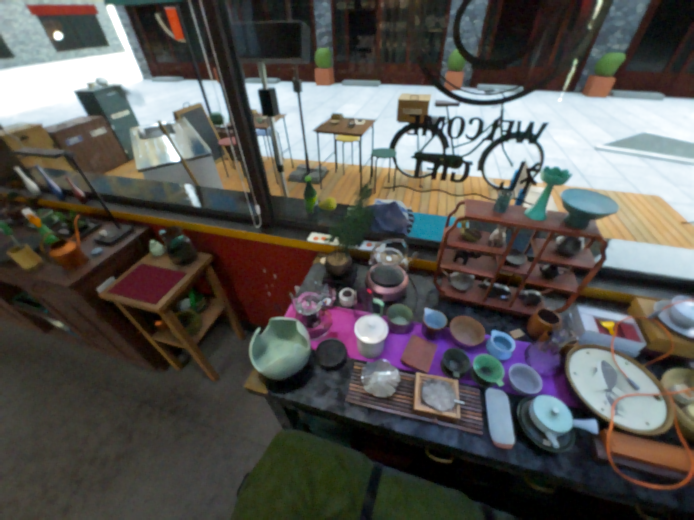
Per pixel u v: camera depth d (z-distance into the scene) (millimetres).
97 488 1277
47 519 1191
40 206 1614
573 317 905
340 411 731
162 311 1175
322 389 775
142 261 1383
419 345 837
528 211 754
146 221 1425
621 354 764
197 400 1582
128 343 1441
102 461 1359
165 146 2193
